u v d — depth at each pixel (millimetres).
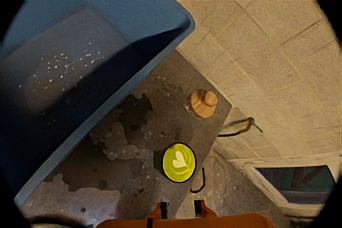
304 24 503
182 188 418
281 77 703
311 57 564
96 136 366
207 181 1439
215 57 836
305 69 611
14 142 284
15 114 298
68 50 386
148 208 368
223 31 714
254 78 791
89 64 401
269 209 1671
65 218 291
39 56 351
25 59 334
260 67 731
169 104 475
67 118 344
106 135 376
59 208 292
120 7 393
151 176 393
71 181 318
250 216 164
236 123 1116
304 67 608
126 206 349
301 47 564
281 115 851
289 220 1775
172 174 326
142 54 473
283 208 1677
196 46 852
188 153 355
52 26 380
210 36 769
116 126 392
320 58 543
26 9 276
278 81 725
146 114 435
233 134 1058
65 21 402
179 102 493
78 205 309
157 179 397
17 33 298
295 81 674
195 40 829
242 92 898
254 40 660
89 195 324
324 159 862
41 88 336
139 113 427
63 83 361
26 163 285
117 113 402
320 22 459
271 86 766
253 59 724
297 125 827
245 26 639
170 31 371
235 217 167
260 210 1610
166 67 510
